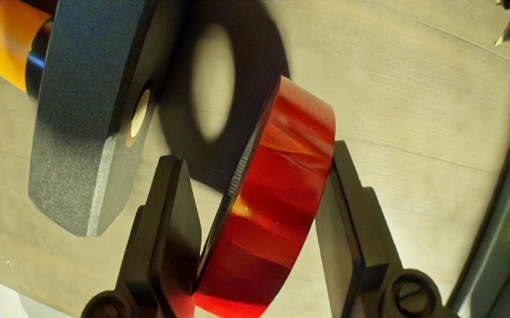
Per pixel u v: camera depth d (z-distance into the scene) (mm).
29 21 102
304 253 160
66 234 168
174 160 83
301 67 131
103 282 177
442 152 138
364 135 138
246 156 126
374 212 75
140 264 59
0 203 166
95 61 94
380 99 133
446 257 157
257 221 71
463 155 138
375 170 143
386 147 139
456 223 150
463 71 125
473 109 130
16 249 177
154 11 90
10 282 189
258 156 72
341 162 77
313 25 125
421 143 138
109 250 168
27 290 189
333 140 81
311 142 78
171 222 70
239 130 141
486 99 128
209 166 148
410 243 155
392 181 145
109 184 115
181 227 78
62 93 98
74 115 100
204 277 75
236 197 74
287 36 127
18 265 182
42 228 168
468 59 123
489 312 157
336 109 136
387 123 136
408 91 130
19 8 103
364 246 58
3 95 142
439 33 121
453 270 160
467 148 136
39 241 172
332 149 79
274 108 78
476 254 153
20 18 101
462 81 126
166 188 75
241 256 72
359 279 60
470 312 157
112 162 109
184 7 115
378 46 125
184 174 86
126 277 57
